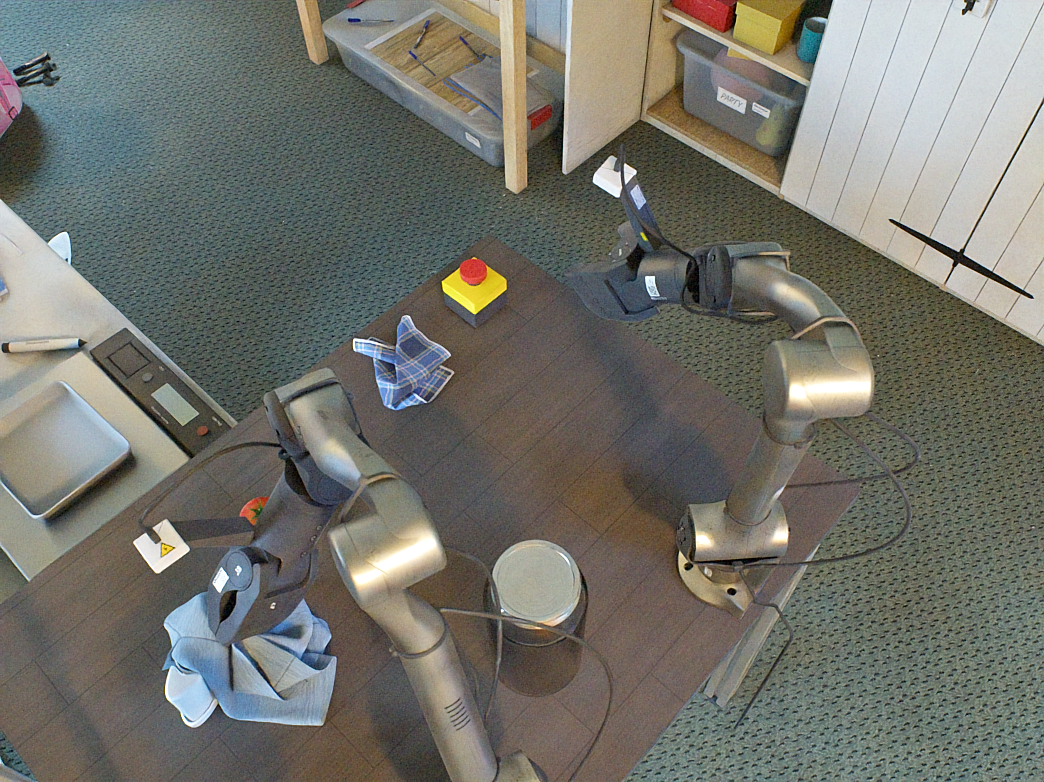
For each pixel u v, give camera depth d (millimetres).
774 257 920
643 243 1108
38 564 1262
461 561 1162
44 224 2742
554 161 2884
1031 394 2366
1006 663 1968
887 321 2507
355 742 1037
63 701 1065
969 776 1839
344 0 3393
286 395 854
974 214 2330
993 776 1838
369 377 1327
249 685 1038
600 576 1149
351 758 1027
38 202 2795
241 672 1032
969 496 2198
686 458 1245
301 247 2680
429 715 790
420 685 765
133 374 1462
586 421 1281
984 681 1946
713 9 2566
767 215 2741
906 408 2344
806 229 2707
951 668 1963
